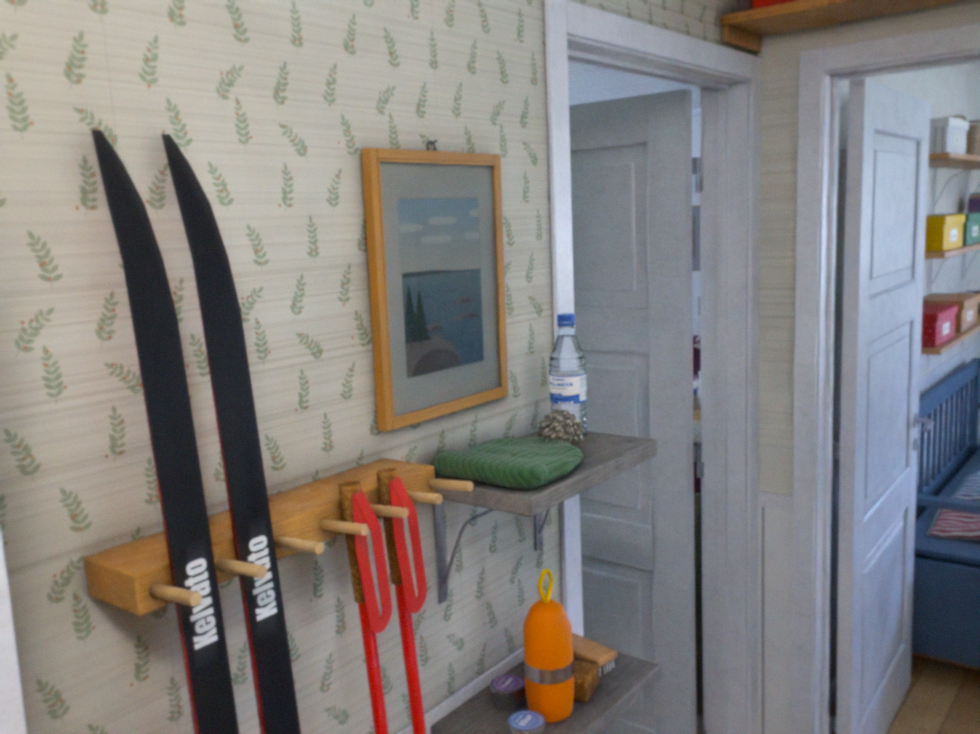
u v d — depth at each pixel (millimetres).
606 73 4573
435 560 1437
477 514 1516
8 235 888
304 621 1226
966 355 4757
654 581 2630
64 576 956
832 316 2373
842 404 2475
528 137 1561
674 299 2449
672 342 2473
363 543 1107
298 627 1218
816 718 2520
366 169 1245
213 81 1059
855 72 2233
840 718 2621
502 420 1555
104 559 958
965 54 2051
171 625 1062
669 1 1932
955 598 3247
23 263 901
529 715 1396
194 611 949
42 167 910
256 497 1014
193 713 955
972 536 3382
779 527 2488
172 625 1063
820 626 2500
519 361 1584
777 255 2374
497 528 1564
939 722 3087
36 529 929
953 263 4379
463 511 1486
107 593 950
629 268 2528
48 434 932
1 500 900
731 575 2531
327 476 1241
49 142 914
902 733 3030
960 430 4531
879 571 2822
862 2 1973
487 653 1565
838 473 3132
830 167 2310
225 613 1122
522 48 1530
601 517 2718
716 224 2398
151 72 996
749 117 2307
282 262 1155
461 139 1419
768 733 2607
